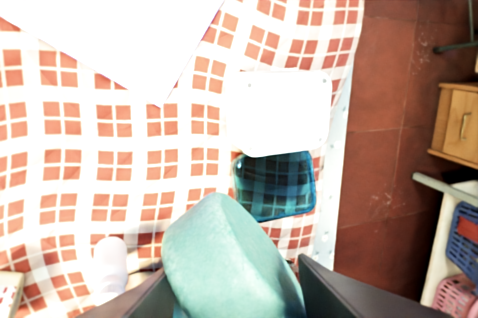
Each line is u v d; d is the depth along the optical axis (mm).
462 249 1513
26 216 248
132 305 98
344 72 311
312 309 125
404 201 1647
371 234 1630
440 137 1552
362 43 1303
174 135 271
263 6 267
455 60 1505
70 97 237
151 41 236
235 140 265
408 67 1418
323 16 288
